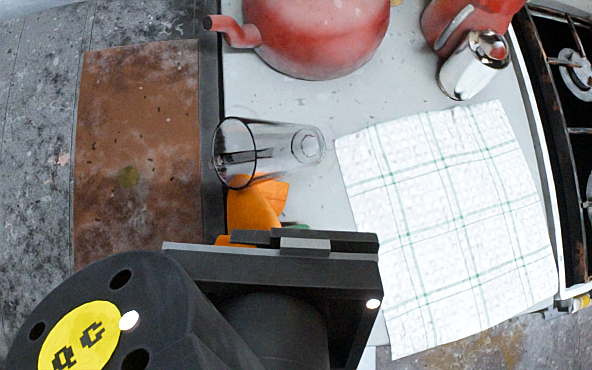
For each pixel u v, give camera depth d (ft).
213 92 1.942
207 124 1.905
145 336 0.245
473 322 1.676
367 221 1.747
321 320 0.591
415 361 4.285
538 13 2.112
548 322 4.453
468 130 1.851
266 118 1.825
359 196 1.768
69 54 1.944
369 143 1.817
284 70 1.794
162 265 0.301
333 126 1.837
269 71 1.877
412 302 1.684
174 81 1.921
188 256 0.603
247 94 1.845
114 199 1.780
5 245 1.707
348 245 0.644
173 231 1.768
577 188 1.759
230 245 1.041
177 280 0.280
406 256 1.727
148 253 0.322
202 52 1.986
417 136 1.850
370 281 0.588
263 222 1.034
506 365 4.311
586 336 4.425
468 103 1.915
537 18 2.116
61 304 0.310
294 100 1.853
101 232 1.743
